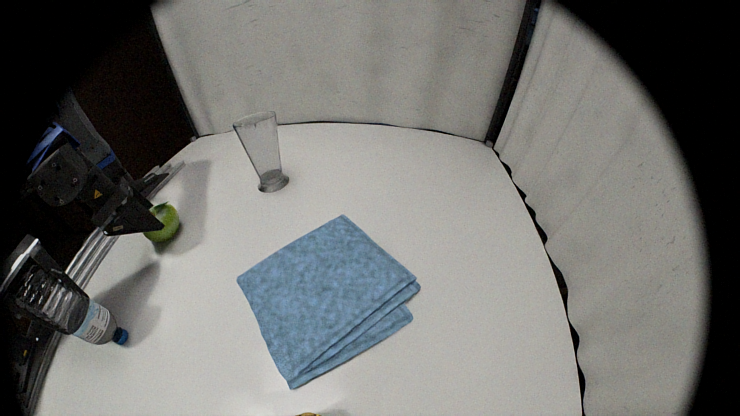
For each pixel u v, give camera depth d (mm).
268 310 247
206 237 339
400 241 322
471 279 287
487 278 287
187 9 242
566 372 211
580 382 305
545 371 215
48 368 193
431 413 203
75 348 223
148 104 803
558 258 292
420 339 246
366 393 217
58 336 226
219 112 573
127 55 491
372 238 325
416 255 308
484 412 199
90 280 302
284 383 222
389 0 271
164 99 895
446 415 201
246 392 215
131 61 536
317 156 469
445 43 341
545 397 199
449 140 537
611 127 149
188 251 324
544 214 333
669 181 89
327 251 292
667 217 98
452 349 238
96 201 195
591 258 226
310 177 418
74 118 168
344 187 395
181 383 215
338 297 256
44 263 122
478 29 286
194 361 230
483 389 212
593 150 193
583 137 210
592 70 141
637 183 131
